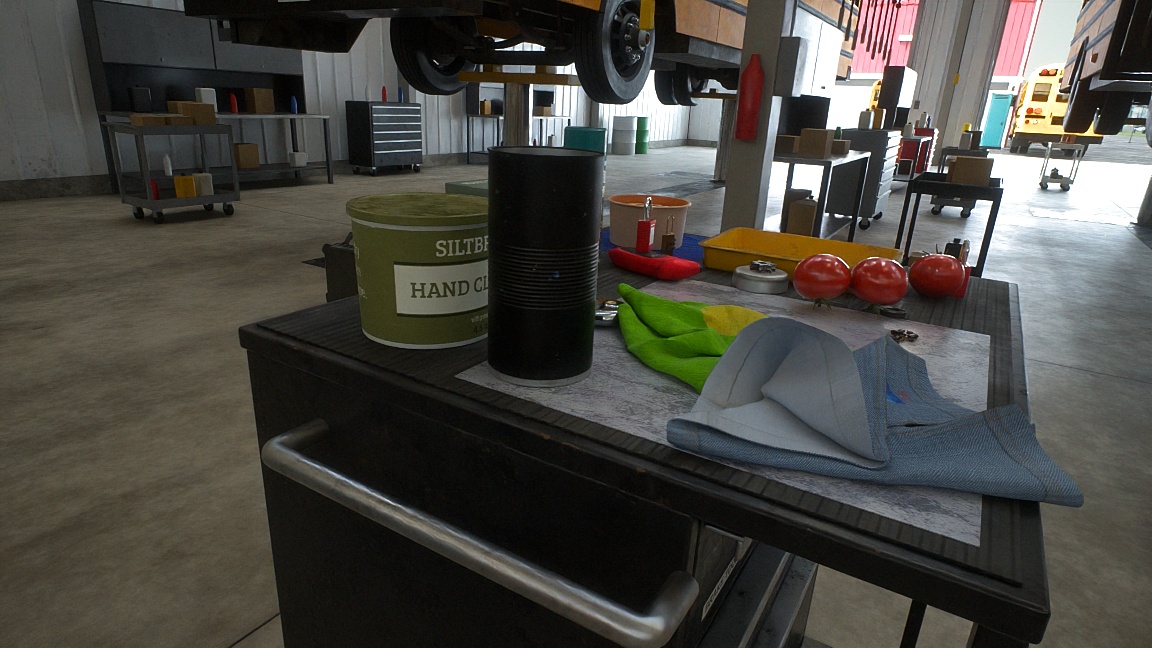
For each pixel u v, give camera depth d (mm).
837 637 1628
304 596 785
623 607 440
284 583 803
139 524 1916
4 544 1809
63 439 2343
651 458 478
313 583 766
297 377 674
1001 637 370
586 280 569
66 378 2814
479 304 669
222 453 2303
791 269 963
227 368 2988
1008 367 684
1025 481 436
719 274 1004
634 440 500
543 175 521
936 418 530
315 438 654
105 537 1856
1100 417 2920
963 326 811
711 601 567
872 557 394
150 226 5776
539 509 538
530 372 577
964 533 406
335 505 698
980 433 484
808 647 1387
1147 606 1784
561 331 569
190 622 1579
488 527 577
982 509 433
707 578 538
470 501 581
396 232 613
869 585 1812
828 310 847
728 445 467
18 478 2106
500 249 555
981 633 376
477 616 618
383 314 649
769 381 543
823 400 500
